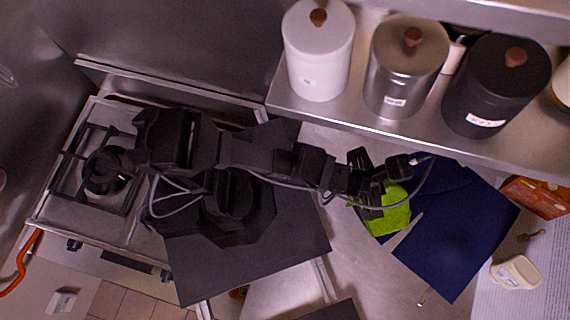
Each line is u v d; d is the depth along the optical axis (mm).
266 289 968
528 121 589
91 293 1750
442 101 598
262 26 819
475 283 939
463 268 947
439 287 937
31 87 1167
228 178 883
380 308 935
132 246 1098
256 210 963
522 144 578
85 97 1394
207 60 1024
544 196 895
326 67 534
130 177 1254
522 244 960
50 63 1211
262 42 873
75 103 1355
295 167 670
